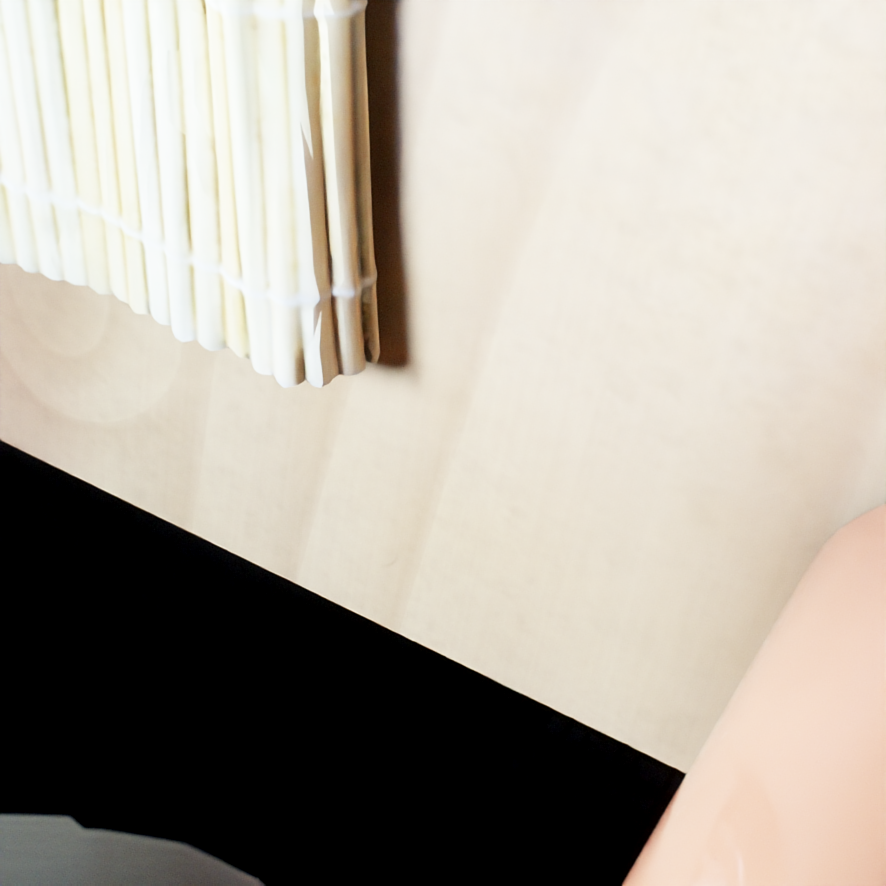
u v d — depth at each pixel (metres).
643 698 0.442
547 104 0.361
